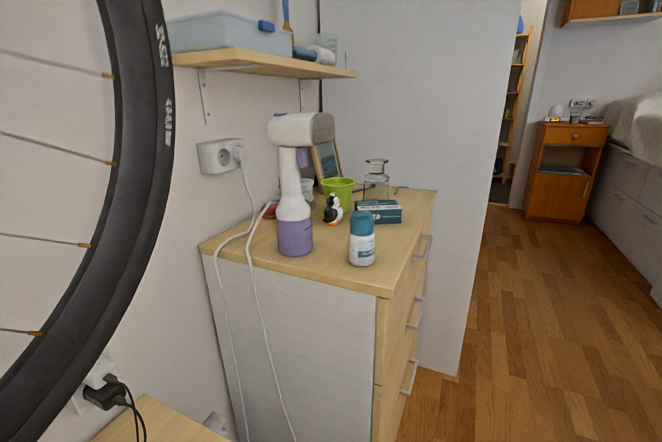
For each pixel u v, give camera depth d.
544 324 1.577
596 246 2.382
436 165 1.027
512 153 4.298
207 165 0.656
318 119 0.498
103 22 0.248
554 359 1.364
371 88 1.028
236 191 0.789
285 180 0.570
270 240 0.686
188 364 0.716
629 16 2.240
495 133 0.924
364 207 0.762
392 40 0.952
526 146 2.996
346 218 0.805
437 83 0.942
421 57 0.936
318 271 0.558
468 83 0.908
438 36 0.899
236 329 0.727
